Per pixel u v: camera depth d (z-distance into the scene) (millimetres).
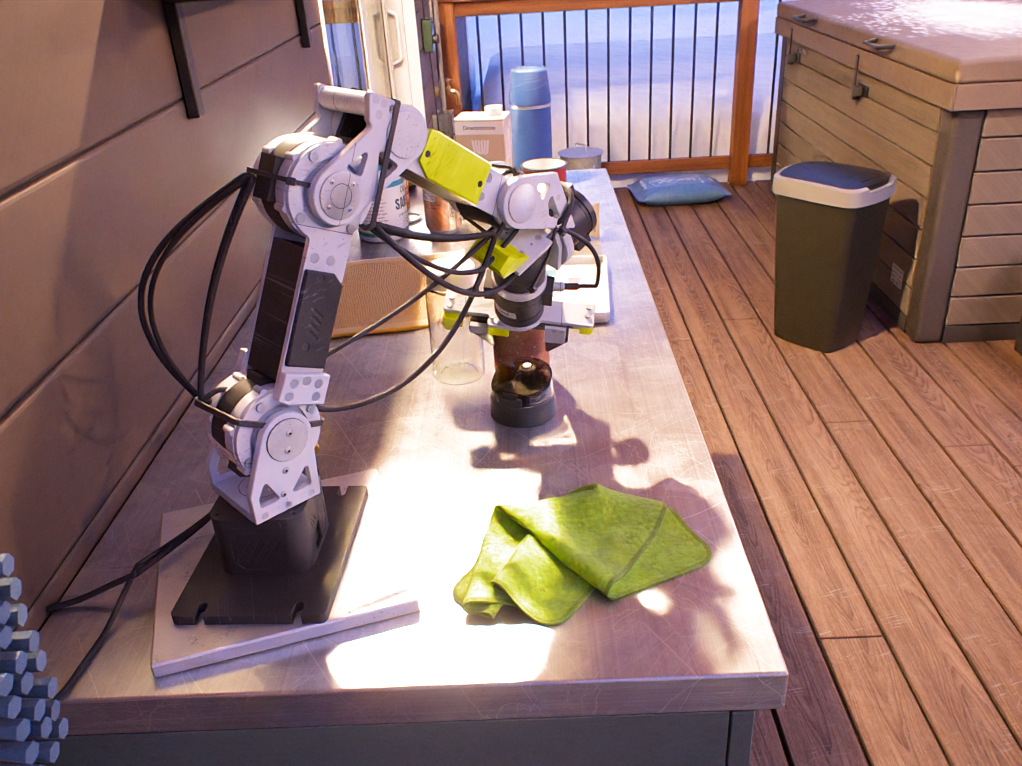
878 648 1857
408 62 3663
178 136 1084
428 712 669
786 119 4472
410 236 729
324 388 718
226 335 1220
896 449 2519
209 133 1191
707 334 3259
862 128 3471
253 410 688
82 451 821
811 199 2852
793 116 4353
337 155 664
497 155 1601
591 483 880
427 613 726
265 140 1447
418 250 1532
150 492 906
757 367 3007
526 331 1021
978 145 2780
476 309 953
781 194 2936
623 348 1147
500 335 958
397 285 1378
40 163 773
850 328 3066
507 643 692
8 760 515
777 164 4672
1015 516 2223
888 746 1642
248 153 1355
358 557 774
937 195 2863
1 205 713
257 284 1377
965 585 2011
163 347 745
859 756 1626
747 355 3091
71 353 814
